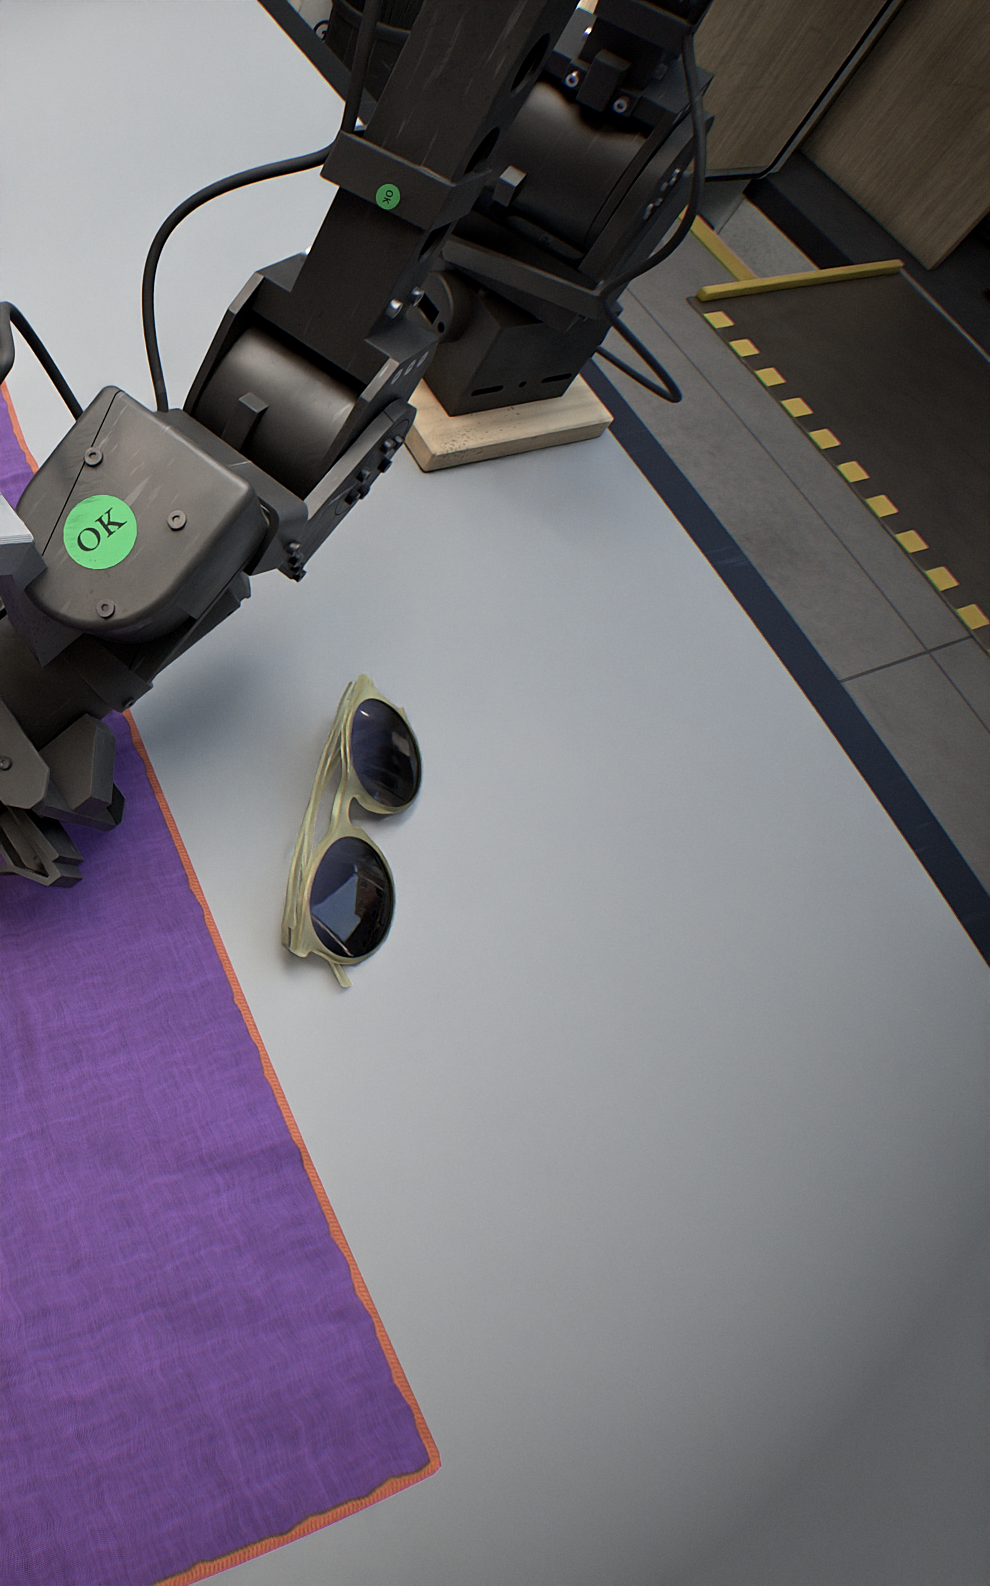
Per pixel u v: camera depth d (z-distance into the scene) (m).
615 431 0.591
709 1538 0.317
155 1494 0.321
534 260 0.482
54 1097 0.385
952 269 1.939
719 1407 0.339
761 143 1.898
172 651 0.339
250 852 0.441
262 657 0.492
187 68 0.762
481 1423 0.335
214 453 0.345
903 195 1.930
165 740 0.466
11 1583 0.307
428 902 0.433
